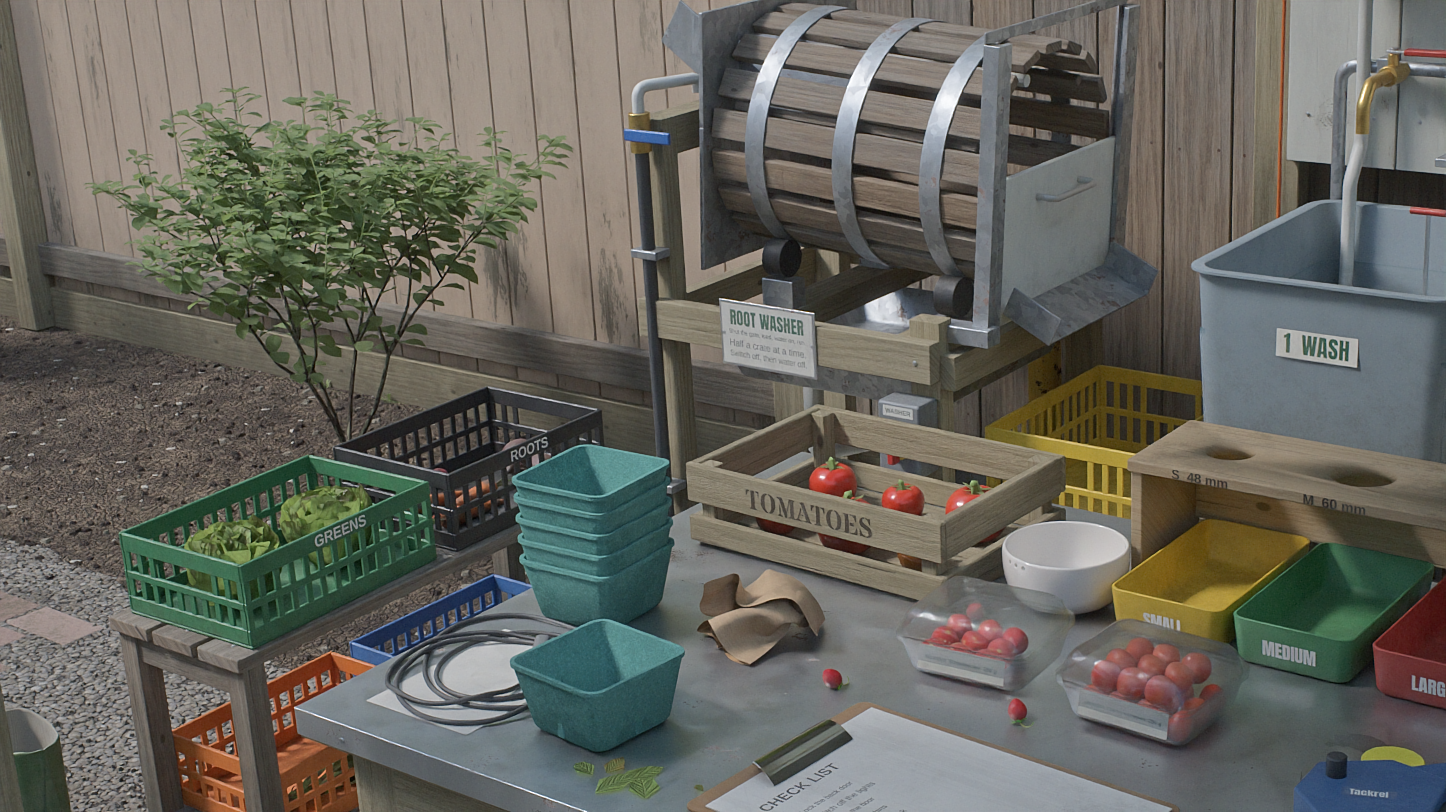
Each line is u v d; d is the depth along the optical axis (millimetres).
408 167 4660
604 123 4922
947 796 1681
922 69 3616
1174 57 3947
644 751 1790
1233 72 3888
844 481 2259
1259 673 1866
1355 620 1952
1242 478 1939
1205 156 3965
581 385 5215
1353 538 2009
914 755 1748
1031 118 3901
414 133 5325
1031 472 2111
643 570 2025
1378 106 3644
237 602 3038
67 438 5485
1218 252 3401
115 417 5630
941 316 3606
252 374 5932
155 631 3132
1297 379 3275
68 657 4188
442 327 5406
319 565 3133
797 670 1922
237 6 5602
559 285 5163
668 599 2089
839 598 2068
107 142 6125
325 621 3140
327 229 4509
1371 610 1971
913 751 1755
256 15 5568
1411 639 1871
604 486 2085
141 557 3147
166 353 6177
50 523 4904
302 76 5523
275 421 5525
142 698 3220
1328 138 3716
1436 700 1780
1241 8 3838
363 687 1937
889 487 2226
